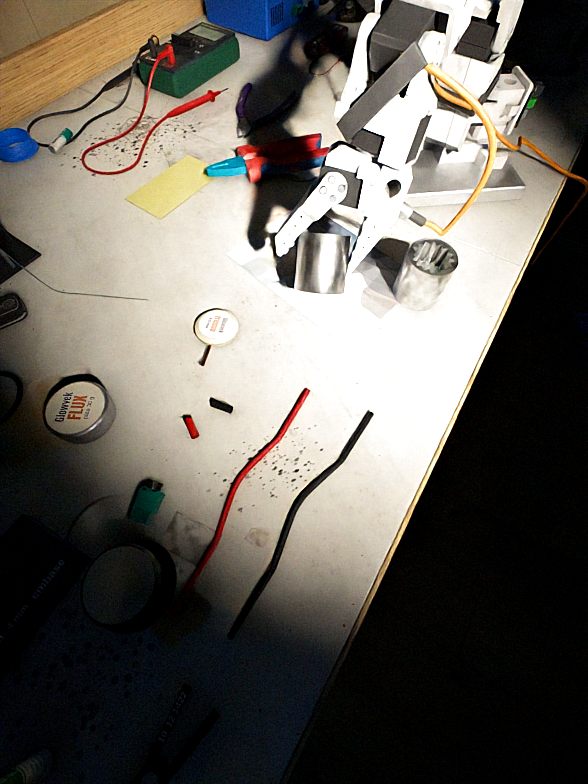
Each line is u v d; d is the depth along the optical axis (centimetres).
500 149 46.2
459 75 38.0
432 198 45.2
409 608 100.9
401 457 31.6
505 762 87.0
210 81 59.1
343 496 30.1
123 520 29.1
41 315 37.9
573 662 95.9
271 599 26.8
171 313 38.3
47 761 22.0
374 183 28.6
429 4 22.5
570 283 154.4
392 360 36.0
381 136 26.5
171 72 53.7
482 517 111.8
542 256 160.0
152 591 24.3
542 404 129.1
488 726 89.9
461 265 41.8
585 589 103.5
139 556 25.3
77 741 23.2
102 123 53.5
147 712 23.8
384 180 28.3
